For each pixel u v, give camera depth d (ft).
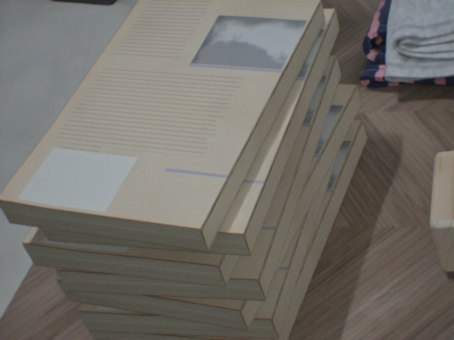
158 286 2.226
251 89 2.255
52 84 3.422
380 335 2.241
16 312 2.656
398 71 2.744
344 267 2.417
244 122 2.182
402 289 2.315
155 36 2.475
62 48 3.573
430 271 2.329
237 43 2.380
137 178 2.133
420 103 2.763
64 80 3.417
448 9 2.738
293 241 2.346
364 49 2.851
